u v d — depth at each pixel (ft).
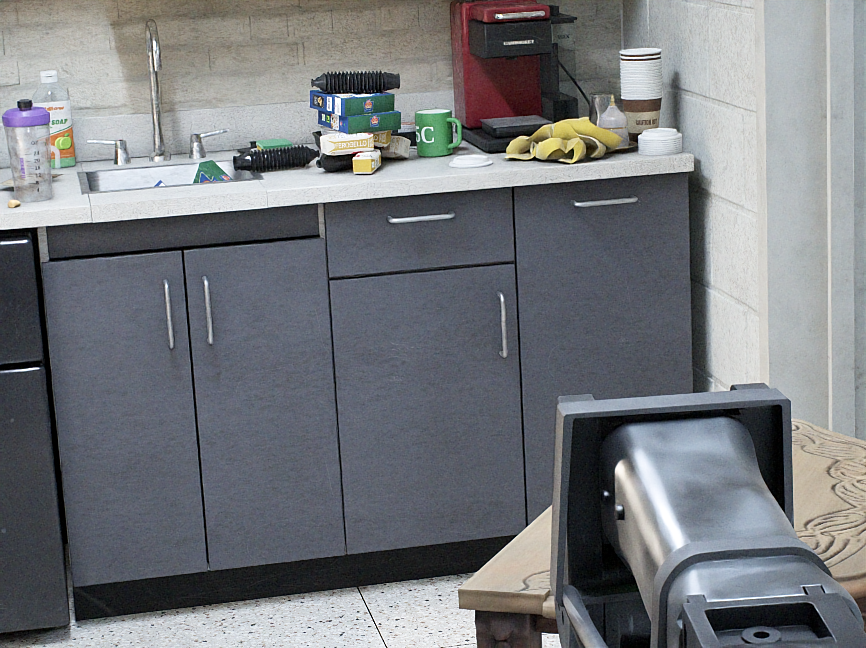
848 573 7.137
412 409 13.767
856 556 7.300
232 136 15.032
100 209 12.922
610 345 13.960
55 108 14.486
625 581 2.638
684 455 2.452
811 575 2.084
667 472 2.407
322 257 13.406
